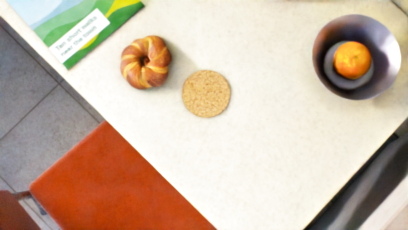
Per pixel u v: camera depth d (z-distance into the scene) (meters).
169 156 1.385
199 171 1.381
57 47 1.418
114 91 1.408
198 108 1.398
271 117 1.402
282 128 1.399
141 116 1.399
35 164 2.119
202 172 1.380
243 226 1.362
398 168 1.608
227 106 1.405
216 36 1.432
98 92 1.407
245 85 1.414
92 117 2.148
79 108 2.153
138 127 1.395
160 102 1.405
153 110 1.402
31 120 2.144
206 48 1.427
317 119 1.403
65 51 1.416
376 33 1.391
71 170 1.658
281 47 1.429
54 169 1.659
